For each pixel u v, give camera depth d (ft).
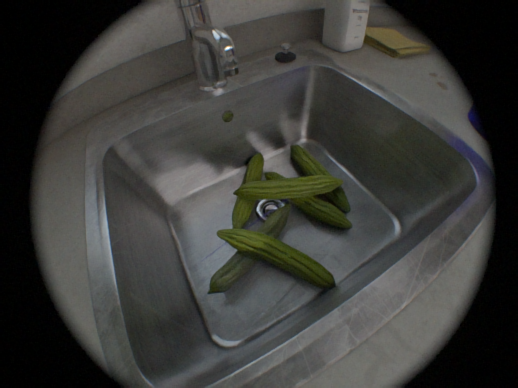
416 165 0.922
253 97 1.139
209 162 1.304
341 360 0.424
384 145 1.043
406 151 0.941
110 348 0.453
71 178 0.822
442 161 0.798
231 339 0.914
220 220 1.262
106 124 1.003
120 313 0.504
